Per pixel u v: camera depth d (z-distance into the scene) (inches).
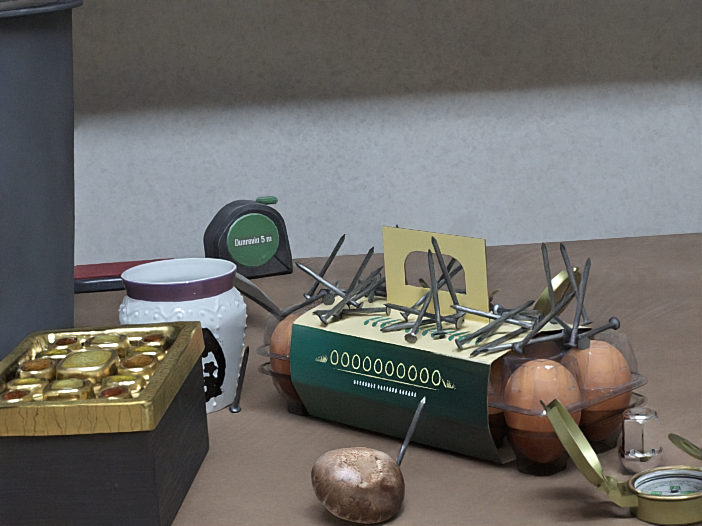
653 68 60.00
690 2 59.55
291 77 59.59
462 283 54.79
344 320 39.91
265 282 56.66
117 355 36.26
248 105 59.75
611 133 60.44
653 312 49.58
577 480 35.80
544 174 60.66
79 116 59.61
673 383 42.38
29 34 38.13
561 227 61.10
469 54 59.65
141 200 60.33
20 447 33.24
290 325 41.04
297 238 60.83
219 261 43.33
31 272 39.32
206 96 59.63
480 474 36.53
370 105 59.91
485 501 34.88
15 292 38.93
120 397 33.49
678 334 46.98
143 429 32.92
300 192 60.48
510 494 35.20
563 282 44.85
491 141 60.34
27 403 33.09
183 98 59.61
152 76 59.41
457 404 36.65
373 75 59.68
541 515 33.90
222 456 38.77
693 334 46.89
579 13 59.49
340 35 59.34
